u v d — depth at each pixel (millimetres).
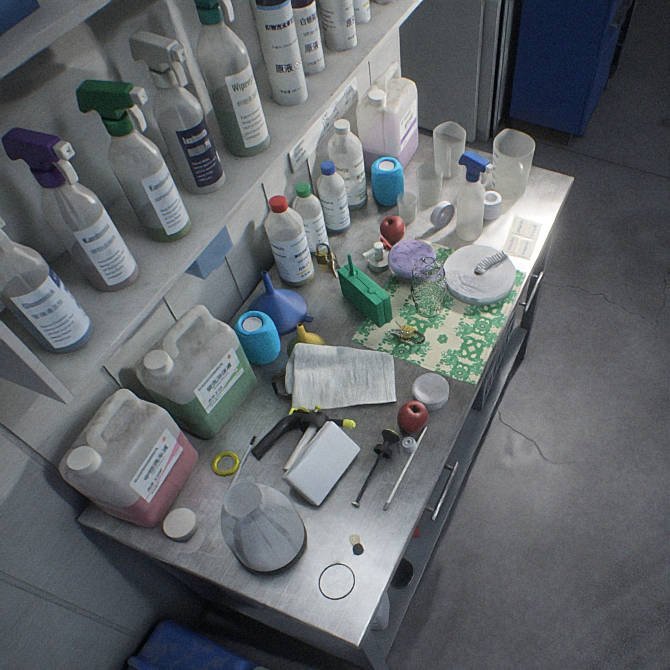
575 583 2004
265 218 1476
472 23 2681
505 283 1499
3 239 675
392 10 1335
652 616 1957
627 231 2879
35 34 605
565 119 3080
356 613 1105
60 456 1114
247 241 1438
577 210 2944
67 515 1184
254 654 1861
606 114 3357
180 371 1123
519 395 2380
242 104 983
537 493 2167
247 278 1491
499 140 3208
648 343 2534
